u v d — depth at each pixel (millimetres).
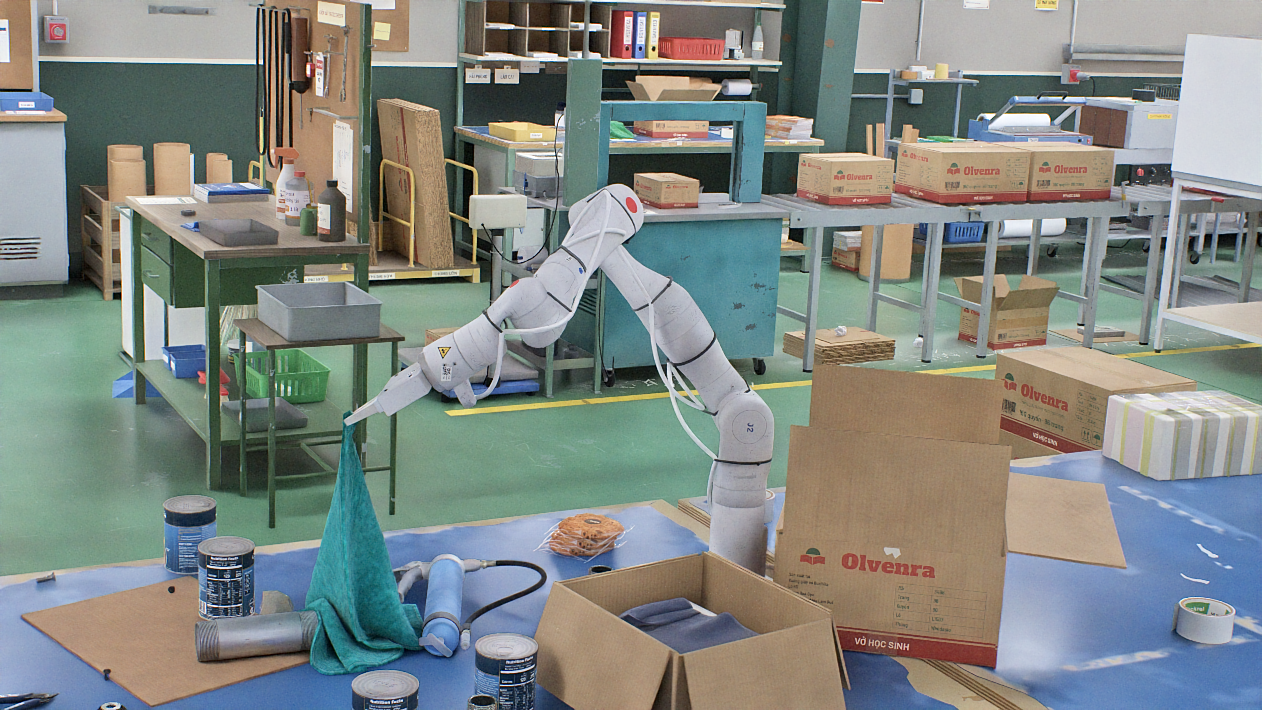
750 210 7546
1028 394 5462
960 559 2671
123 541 5259
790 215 7659
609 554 3128
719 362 2916
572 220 2808
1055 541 2725
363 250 5825
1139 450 3807
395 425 5554
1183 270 9447
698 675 2282
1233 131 8079
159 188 8733
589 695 2373
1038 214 8273
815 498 2691
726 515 2926
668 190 7453
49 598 2795
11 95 8716
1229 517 3524
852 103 11176
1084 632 2870
